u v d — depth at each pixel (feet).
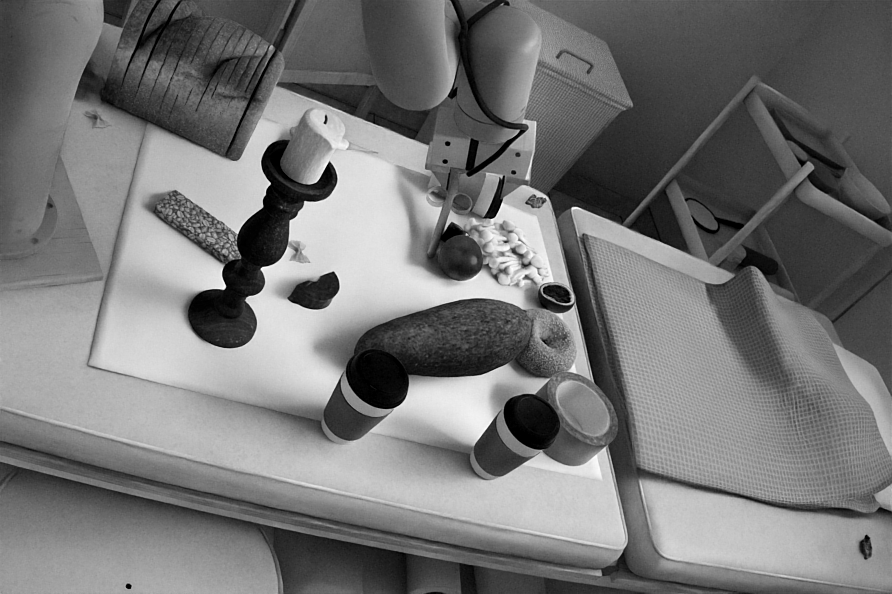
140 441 2.481
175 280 2.920
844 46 7.592
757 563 3.515
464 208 4.058
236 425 2.670
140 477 2.638
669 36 8.199
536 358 3.475
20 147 2.296
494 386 3.395
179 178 3.262
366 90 8.476
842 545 3.916
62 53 2.091
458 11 2.386
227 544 3.025
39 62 2.081
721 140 8.990
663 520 3.388
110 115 3.301
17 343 2.441
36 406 2.358
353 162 3.913
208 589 2.863
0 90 2.139
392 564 4.319
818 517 3.963
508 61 2.549
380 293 3.416
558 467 3.273
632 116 8.921
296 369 2.939
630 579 3.413
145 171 3.191
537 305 3.903
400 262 3.608
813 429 4.121
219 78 3.249
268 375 2.859
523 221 4.319
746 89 6.427
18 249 2.579
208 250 3.070
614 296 4.162
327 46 7.210
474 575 4.528
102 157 3.128
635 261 4.483
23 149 2.307
